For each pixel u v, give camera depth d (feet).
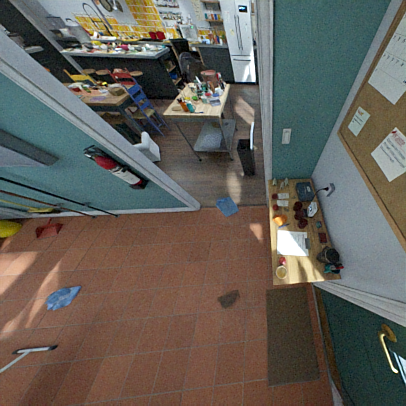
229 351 3.812
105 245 5.238
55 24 11.792
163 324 4.065
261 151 8.857
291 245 3.060
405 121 1.370
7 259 4.839
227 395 3.391
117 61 10.105
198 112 5.613
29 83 1.880
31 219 5.688
